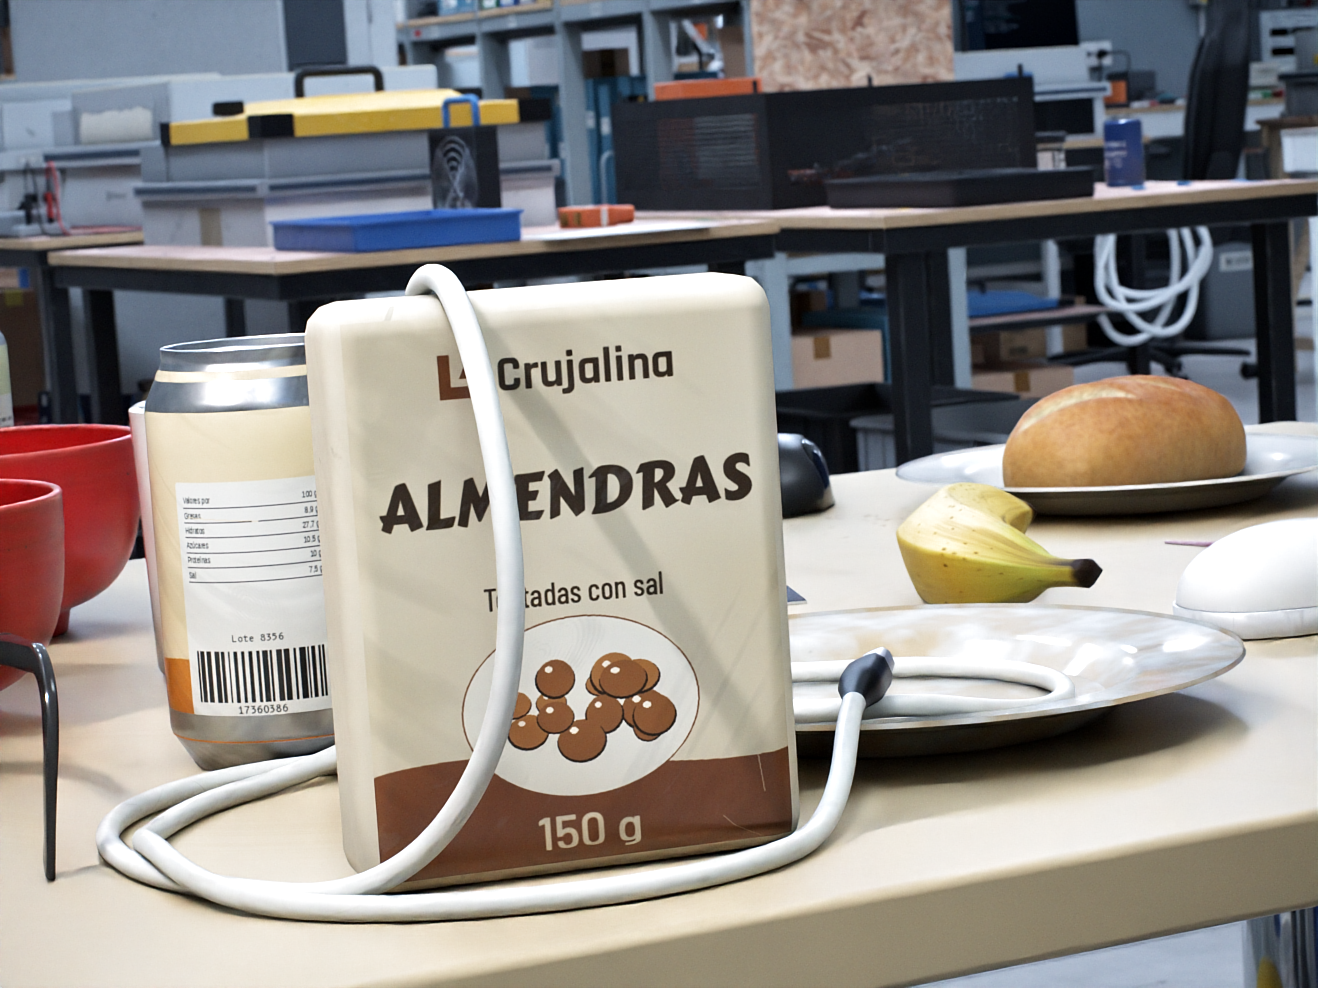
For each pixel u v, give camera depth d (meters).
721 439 0.782
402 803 0.768
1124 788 0.842
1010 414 4.286
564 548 0.773
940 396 4.562
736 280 0.783
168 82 5.213
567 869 0.785
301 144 3.982
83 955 0.737
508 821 0.776
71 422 5.154
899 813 0.830
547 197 4.129
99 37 7.049
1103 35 11.993
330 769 0.915
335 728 0.788
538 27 8.955
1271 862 0.799
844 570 1.268
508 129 4.100
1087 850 0.778
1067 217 3.845
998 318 8.362
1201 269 8.370
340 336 0.755
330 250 3.663
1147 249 9.967
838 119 4.174
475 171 3.894
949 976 0.762
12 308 6.637
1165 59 12.120
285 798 0.898
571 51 8.432
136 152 5.330
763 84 7.495
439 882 0.775
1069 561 1.093
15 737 1.019
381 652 0.764
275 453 0.914
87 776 0.948
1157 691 0.876
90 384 4.349
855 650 1.018
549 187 4.129
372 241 3.593
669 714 0.784
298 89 4.204
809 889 0.755
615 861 0.787
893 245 3.745
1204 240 8.375
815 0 7.538
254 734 0.923
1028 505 1.249
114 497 1.205
